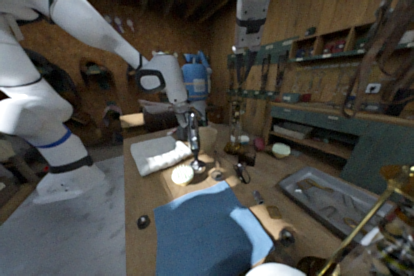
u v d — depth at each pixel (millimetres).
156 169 558
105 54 2295
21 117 347
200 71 2156
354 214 370
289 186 471
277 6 1841
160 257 287
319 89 1703
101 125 2625
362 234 323
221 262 276
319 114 1382
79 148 514
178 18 2709
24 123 353
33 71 396
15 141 1956
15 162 1301
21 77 374
